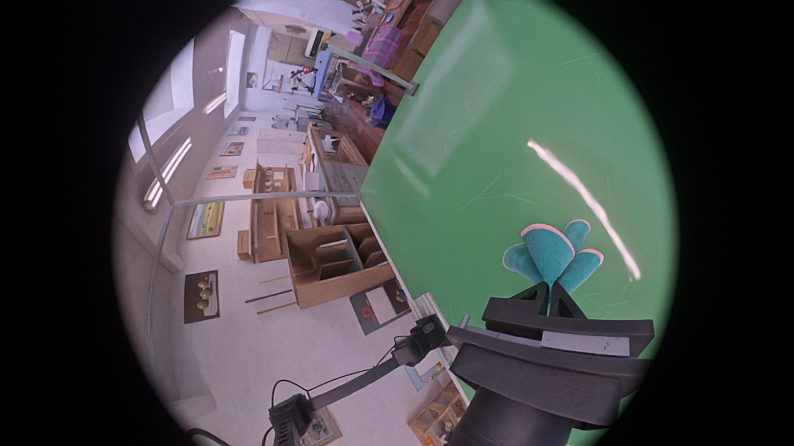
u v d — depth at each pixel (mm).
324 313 1482
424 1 899
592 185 197
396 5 495
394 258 771
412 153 588
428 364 1523
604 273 191
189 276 892
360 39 822
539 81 215
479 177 408
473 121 382
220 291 1043
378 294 1816
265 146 2282
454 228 499
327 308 1528
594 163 184
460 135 424
